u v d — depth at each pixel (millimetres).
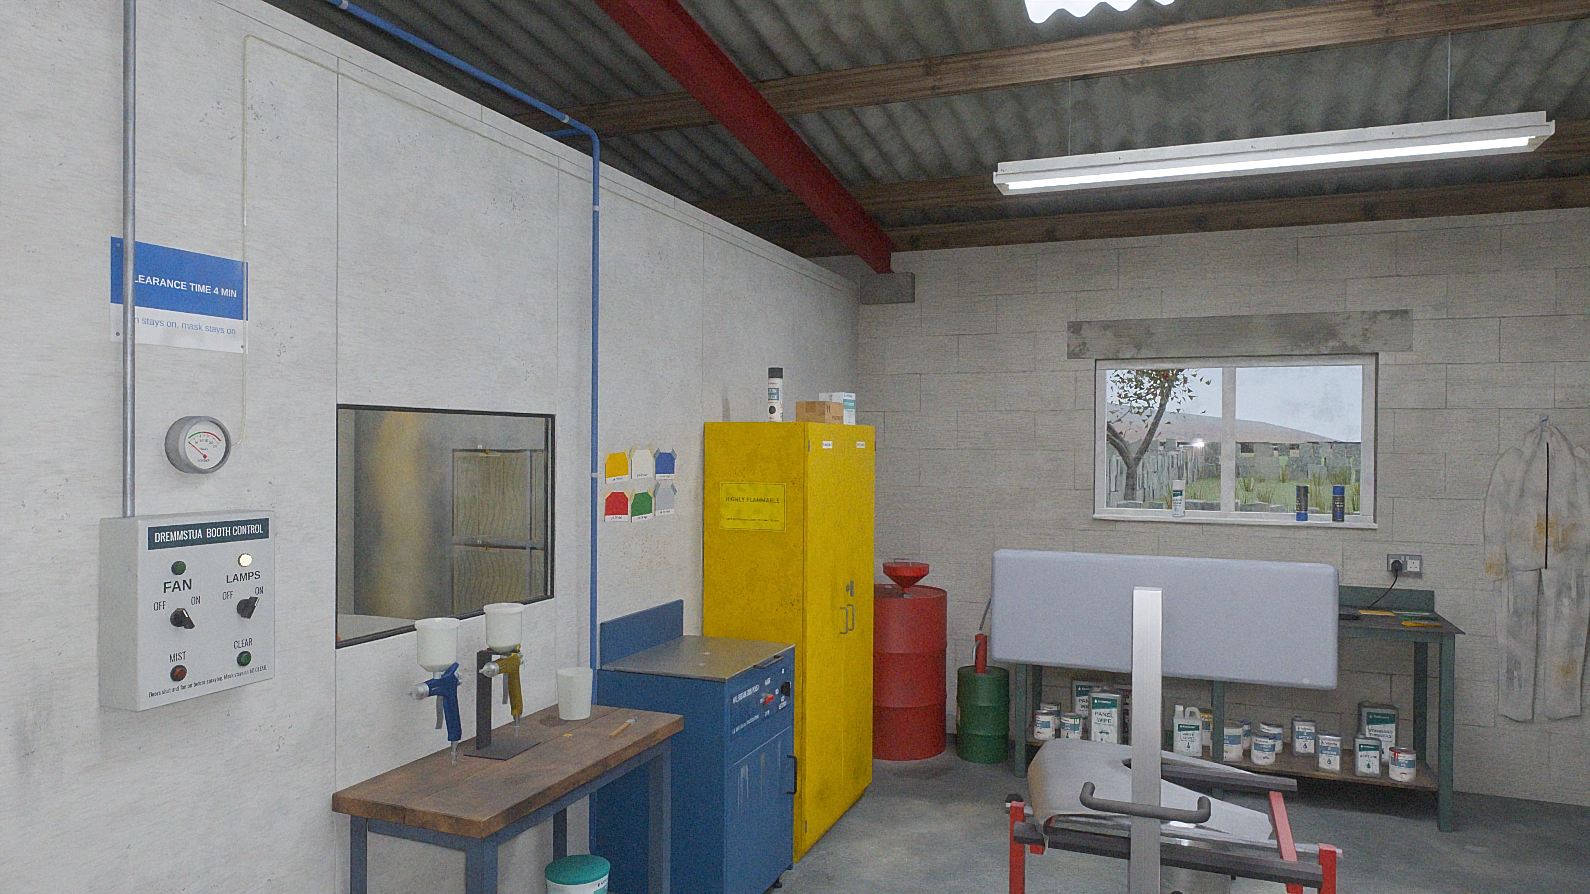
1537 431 4849
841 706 4474
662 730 3017
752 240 4694
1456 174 5012
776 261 4962
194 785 2103
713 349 4328
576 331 3375
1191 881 3281
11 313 1770
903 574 5366
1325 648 1614
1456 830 4499
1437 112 4330
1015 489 5812
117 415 1945
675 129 4557
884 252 5960
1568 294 4836
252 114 2215
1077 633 1756
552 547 3276
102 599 1911
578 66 4334
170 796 2054
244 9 2194
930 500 5996
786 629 4100
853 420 4770
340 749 2461
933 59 4057
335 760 2450
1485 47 3867
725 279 4431
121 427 1953
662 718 3101
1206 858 2107
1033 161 3911
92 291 1899
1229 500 5486
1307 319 5247
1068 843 2207
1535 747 4894
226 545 2043
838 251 6200
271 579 2143
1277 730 5016
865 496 4766
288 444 2311
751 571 4156
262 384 2246
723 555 4203
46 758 1831
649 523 3838
